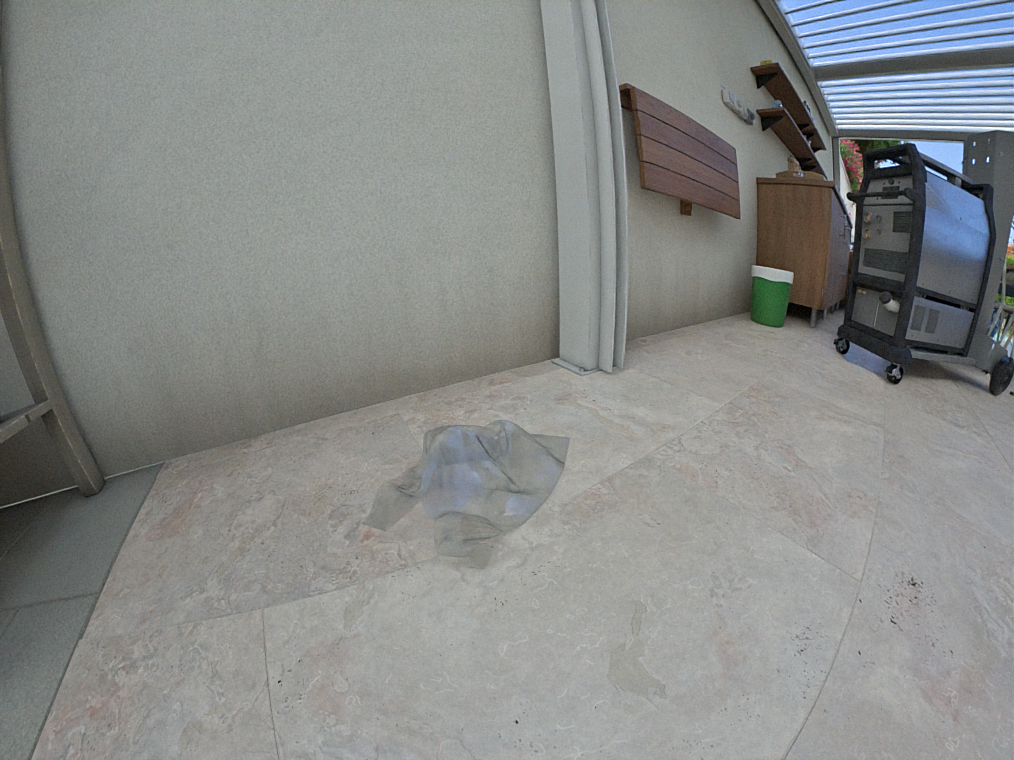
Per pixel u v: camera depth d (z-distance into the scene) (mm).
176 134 339
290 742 143
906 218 504
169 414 510
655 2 693
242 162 443
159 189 364
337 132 518
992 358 435
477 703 204
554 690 212
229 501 434
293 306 608
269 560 339
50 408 280
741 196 1328
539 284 892
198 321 503
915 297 547
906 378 694
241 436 621
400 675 227
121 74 210
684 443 553
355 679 216
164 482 453
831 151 2606
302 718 167
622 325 834
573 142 671
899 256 572
